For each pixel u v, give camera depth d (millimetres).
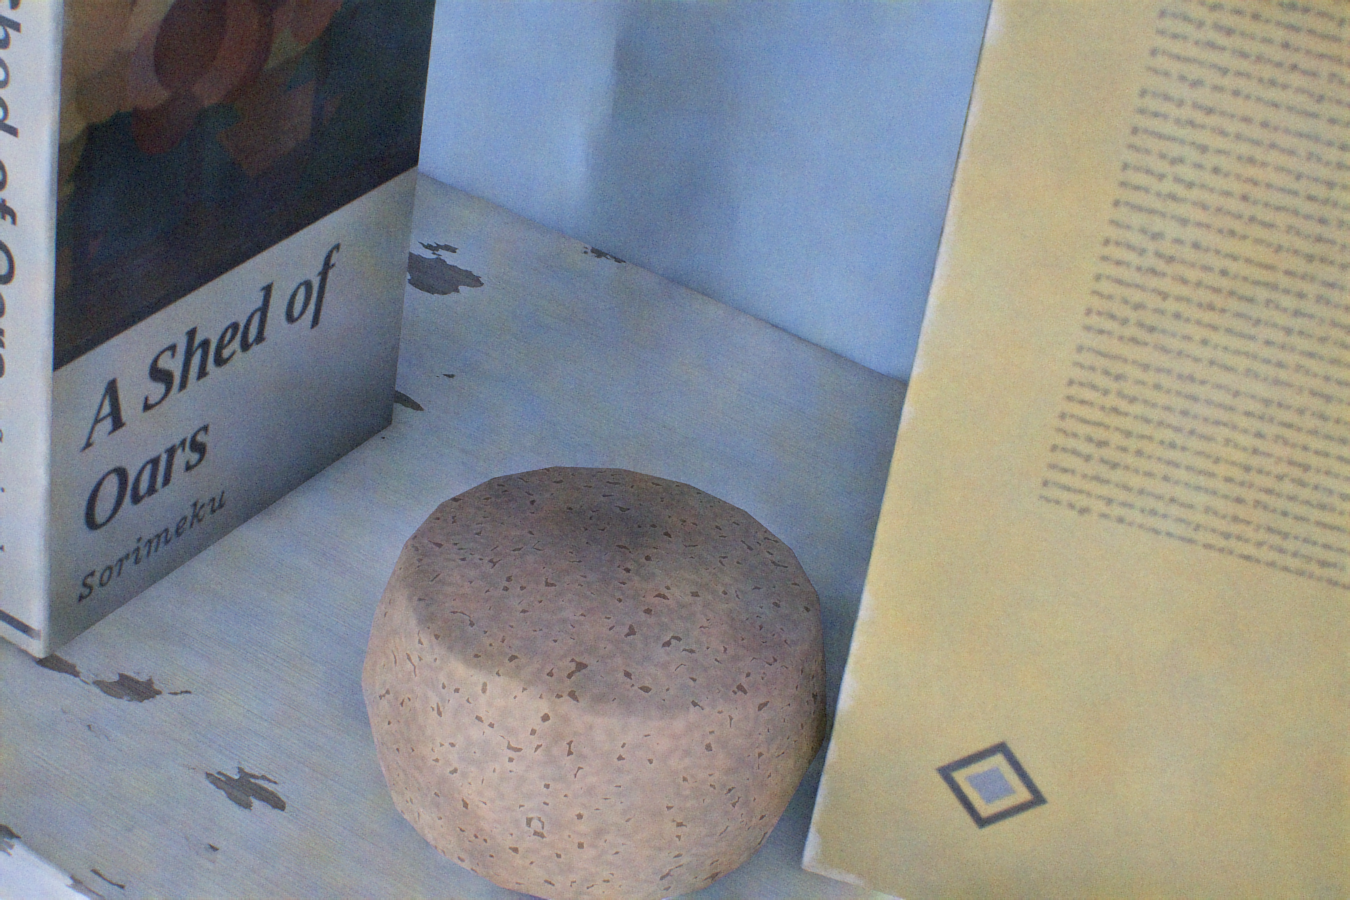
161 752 552
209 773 549
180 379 572
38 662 570
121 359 550
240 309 581
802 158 696
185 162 541
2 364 535
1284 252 451
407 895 528
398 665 517
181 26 521
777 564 539
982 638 508
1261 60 435
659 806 505
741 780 511
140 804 539
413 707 514
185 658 578
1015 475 488
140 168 529
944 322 477
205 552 609
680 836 510
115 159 521
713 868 525
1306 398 463
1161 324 465
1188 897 524
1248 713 499
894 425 690
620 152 726
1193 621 493
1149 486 481
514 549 526
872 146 683
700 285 731
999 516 494
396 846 539
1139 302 464
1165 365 468
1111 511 486
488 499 543
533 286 721
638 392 686
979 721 518
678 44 701
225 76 541
